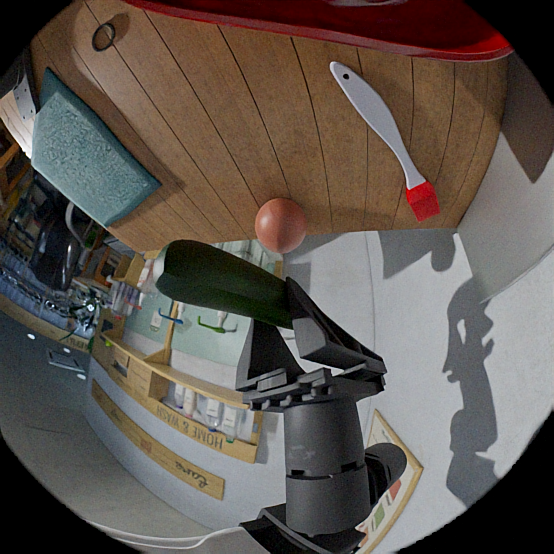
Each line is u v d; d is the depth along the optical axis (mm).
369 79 80
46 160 128
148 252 1227
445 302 229
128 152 156
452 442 73
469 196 132
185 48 68
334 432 74
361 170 158
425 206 163
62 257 763
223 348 1026
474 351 122
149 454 677
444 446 83
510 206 66
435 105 74
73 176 174
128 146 150
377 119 103
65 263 765
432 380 213
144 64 72
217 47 72
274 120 129
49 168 144
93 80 65
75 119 93
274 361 148
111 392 1086
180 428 753
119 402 1009
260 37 65
